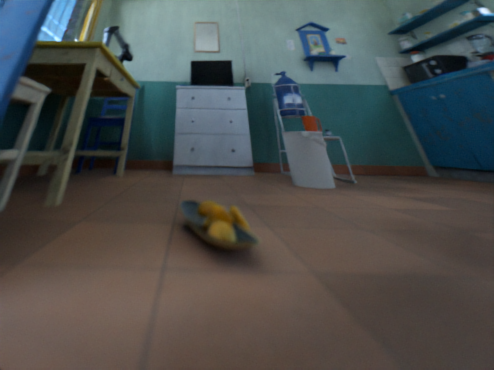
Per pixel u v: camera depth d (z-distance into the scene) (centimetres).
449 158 217.5
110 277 44.0
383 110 270.6
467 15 235.8
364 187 155.7
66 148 104.8
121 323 32.7
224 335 31.0
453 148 214.3
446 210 99.4
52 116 213.6
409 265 51.0
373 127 260.4
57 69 157.4
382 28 334.8
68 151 104.1
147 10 355.8
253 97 280.0
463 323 34.1
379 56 309.8
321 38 324.7
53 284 41.4
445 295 40.7
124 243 59.3
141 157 245.1
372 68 300.2
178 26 338.8
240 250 56.7
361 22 340.9
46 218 77.7
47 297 37.9
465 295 40.8
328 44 319.2
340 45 319.5
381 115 267.5
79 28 263.0
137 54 313.5
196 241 61.5
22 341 29.4
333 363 27.3
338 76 294.4
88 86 121.6
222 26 338.4
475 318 35.2
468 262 53.0
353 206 103.0
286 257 53.6
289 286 42.3
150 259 51.3
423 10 278.8
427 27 293.8
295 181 157.3
